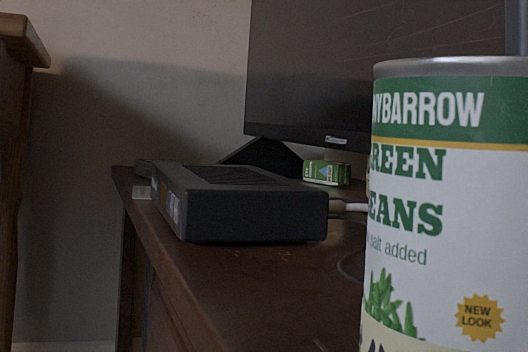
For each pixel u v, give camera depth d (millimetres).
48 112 985
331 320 262
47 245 956
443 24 484
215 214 398
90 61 1021
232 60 1112
